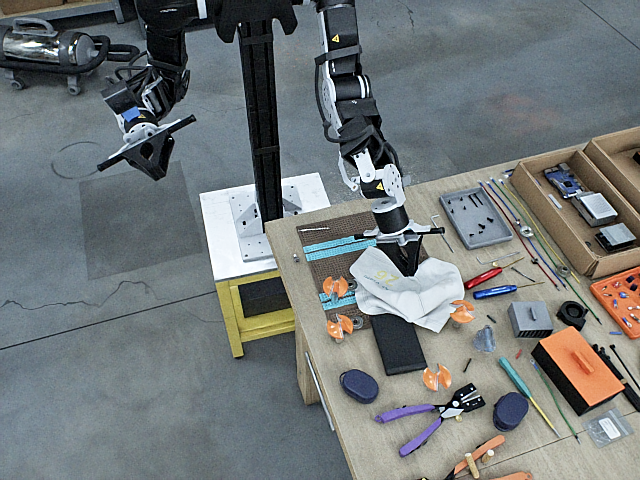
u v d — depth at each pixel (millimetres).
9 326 1868
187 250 2075
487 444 878
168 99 1078
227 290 1476
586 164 1229
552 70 2810
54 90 2677
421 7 3187
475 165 2372
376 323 1009
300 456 1608
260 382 1750
